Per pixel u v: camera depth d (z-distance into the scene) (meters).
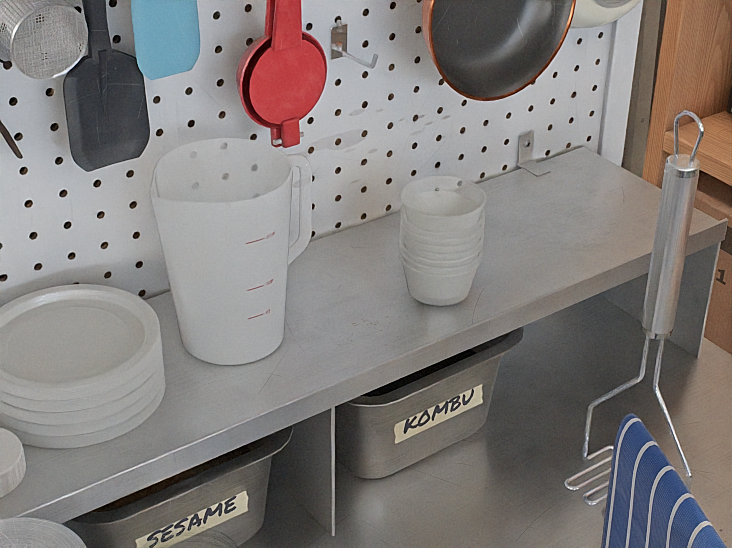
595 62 1.163
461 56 0.994
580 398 1.097
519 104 1.123
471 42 0.995
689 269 1.119
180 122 0.925
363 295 0.977
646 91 2.628
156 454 0.822
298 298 0.973
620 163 1.233
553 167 1.152
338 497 0.992
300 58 0.898
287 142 0.919
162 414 0.856
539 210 1.088
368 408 0.945
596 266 1.015
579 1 1.055
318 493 0.952
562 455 1.035
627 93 1.192
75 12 0.774
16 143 0.857
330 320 0.949
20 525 0.724
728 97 2.395
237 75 0.893
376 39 0.996
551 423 1.069
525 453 1.037
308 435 0.935
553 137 1.169
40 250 0.906
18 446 0.802
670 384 1.115
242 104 0.892
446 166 1.105
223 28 0.911
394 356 0.903
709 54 2.333
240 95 0.888
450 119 1.082
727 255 2.336
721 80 2.390
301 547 0.947
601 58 1.158
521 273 1.005
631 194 1.112
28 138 0.860
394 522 0.970
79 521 0.826
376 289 0.984
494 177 1.147
